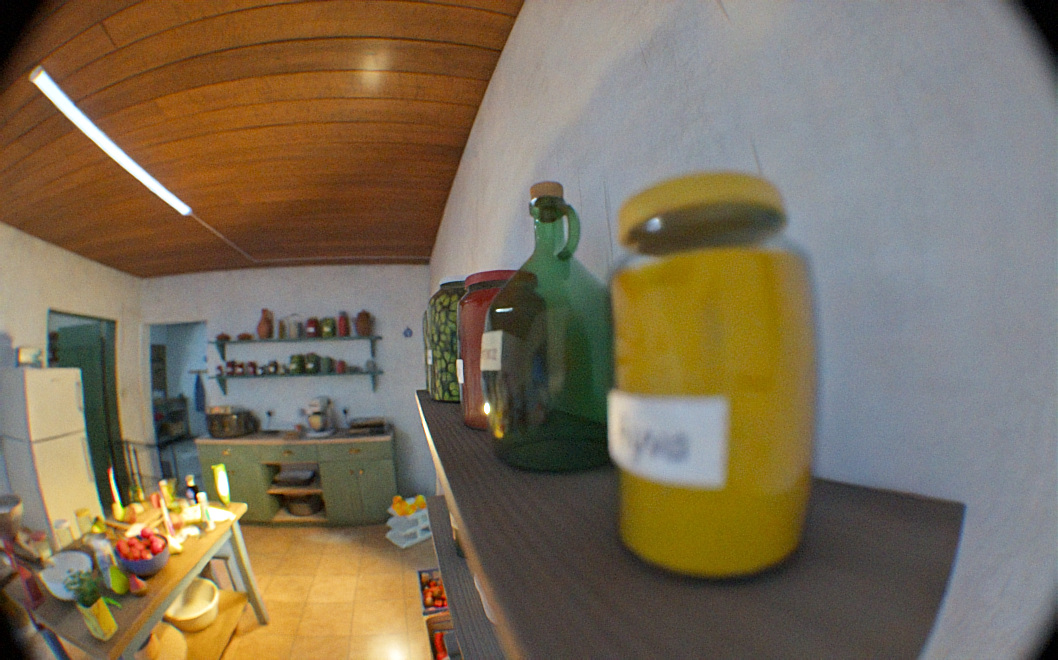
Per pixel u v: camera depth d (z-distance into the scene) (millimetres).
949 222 88
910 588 53
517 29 725
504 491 224
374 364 3087
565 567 130
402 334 3323
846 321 161
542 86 591
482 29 763
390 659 1177
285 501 2737
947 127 71
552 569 129
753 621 76
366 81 908
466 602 504
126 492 1709
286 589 1559
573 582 119
